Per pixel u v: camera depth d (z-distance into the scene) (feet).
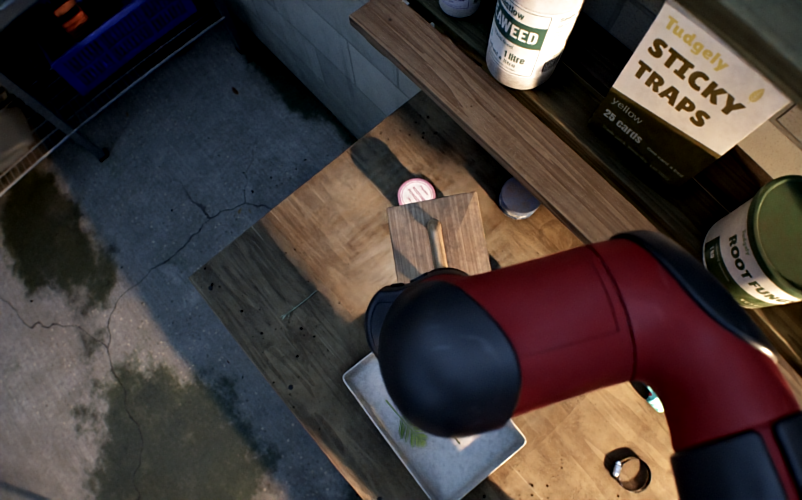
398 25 1.961
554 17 1.454
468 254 2.069
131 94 6.853
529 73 1.741
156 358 5.804
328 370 2.905
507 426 2.777
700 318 0.737
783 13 0.664
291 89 6.776
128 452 5.504
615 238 0.923
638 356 0.785
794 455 0.605
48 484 5.401
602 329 0.777
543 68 1.723
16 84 4.773
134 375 5.753
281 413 5.599
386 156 3.278
